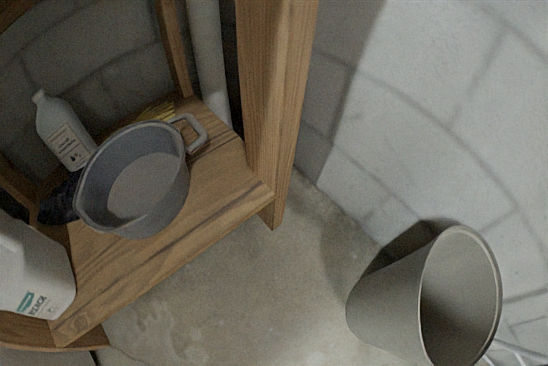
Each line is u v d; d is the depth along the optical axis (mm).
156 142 383
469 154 217
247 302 436
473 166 218
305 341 383
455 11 118
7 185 169
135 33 352
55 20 135
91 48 280
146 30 370
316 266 500
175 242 302
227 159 410
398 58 236
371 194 461
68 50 226
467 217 260
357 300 375
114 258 267
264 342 379
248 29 169
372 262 507
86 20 213
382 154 374
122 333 324
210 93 568
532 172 120
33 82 180
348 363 342
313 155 566
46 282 135
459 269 275
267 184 372
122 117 499
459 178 250
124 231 245
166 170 381
